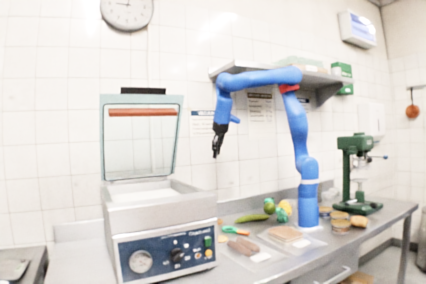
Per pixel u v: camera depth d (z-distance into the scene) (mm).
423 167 2180
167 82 1325
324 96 1783
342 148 1404
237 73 1321
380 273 1971
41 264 856
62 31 1076
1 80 953
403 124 2361
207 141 1430
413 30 2149
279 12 1705
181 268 760
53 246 1050
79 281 732
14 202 977
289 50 1733
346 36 1980
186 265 768
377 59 2334
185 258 767
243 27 1553
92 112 1151
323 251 895
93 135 1153
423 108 2155
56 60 1069
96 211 1152
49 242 1043
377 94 2301
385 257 2238
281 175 1678
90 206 1140
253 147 1574
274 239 1057
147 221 716
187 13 1378
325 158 1892
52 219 1055
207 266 802
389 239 2449
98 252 969
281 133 1681
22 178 1001
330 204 1517
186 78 1375
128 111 918
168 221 745
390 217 1150
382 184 2334
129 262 674
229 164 1493
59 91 1079
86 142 1138
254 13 1601
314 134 1834
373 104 2026
